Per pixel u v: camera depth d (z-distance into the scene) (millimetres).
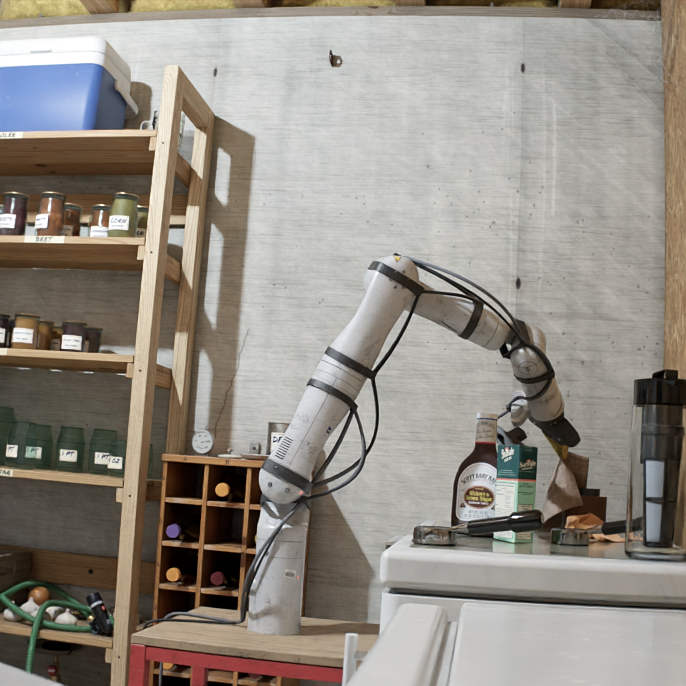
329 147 2722
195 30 2841
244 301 2695
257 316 2683
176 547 2473
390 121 2706
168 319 2721
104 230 2560
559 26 2671
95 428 2708
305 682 2518
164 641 1559
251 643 1581
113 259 2580
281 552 1698
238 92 2789
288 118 2754
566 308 2556
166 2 2934
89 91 2519
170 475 2407
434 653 689
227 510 2551
